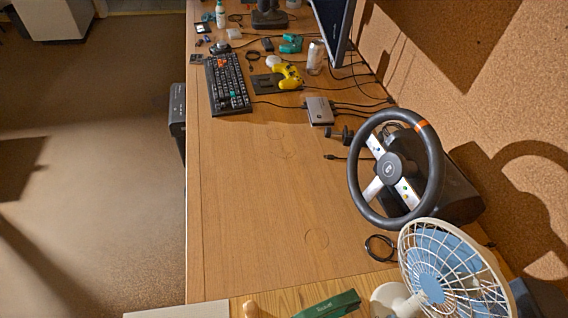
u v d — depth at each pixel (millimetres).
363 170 901
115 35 2868
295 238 746
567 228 597
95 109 2158
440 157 578
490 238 780
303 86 1161
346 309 621
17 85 2302
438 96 907
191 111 1046
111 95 2270
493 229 768
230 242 732
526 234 682
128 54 2657
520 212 690
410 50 1012
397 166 679
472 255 413
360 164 916
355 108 1094
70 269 1408
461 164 848
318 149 950
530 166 656
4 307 1291
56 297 1326
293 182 860
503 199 730
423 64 957
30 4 2396
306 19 1563
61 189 1698
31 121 2049
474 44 761
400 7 1039
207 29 1440
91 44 2742
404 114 648
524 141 663
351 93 1153
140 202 1663
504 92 696
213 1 1664
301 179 868
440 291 456
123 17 3121
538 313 508
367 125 749
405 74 1054
